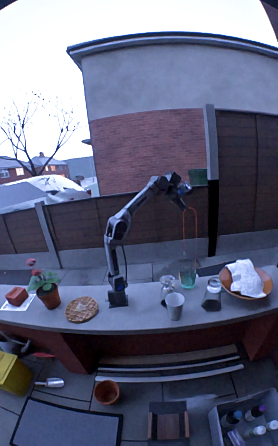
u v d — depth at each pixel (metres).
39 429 0.515
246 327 0.938
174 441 0.490
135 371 0.943
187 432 0.489
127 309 0.771
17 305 0.807
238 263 0.831
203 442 0.455
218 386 0.752
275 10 0.243
